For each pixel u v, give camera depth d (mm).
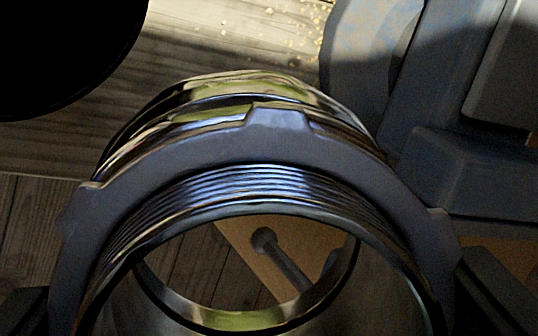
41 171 364
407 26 387
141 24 250
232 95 123
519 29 348
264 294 1701
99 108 365
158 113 126
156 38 363
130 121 138
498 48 348
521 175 353
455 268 114
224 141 99
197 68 381
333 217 88
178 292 1582
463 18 357
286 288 939
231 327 151
